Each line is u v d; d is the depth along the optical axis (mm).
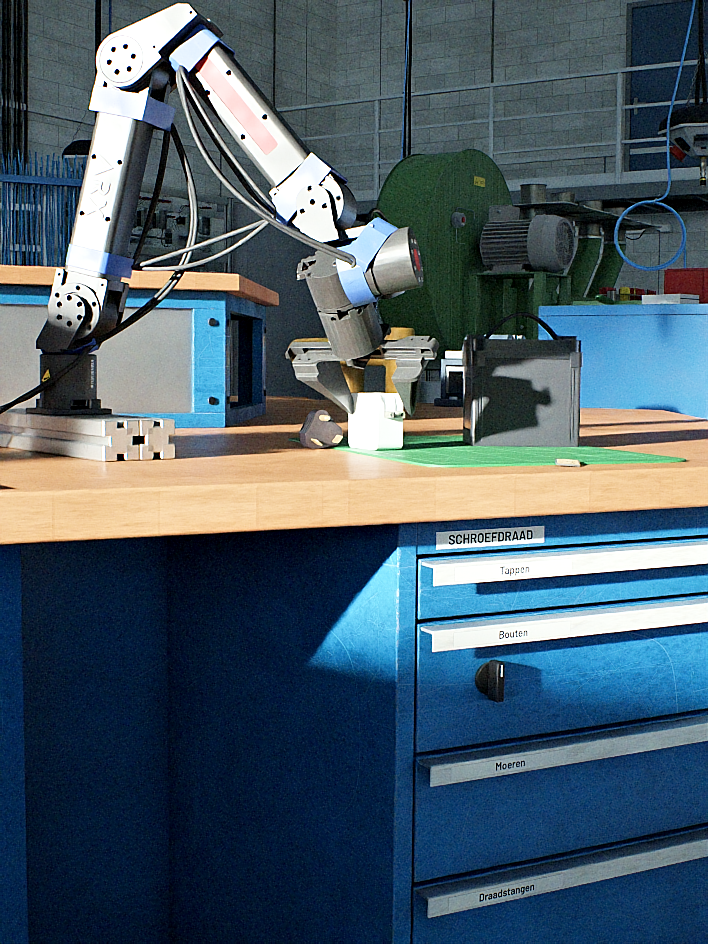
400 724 1185
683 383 3621
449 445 1524
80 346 1390
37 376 1797
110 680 1723
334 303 1316
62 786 1703
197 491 1036
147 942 1774
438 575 1164
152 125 1378
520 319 7667
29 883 1692
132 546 1723
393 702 1186
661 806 1336
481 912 1243
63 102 12347
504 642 1202
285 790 1412
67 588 1687
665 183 12547
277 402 3094
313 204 1305
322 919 1336
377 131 14291
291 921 1408
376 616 1211
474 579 1181
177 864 1745
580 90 14435
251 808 1501
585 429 1975
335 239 1289
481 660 1220
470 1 15105
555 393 1510
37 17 12006
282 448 1481
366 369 7110
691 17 5108
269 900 1461
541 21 14636
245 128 1315
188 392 1899
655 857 1307
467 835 1228
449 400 2916
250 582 1484
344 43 16084
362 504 1105
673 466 1276
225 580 1554
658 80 13905
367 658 1230
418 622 1196
